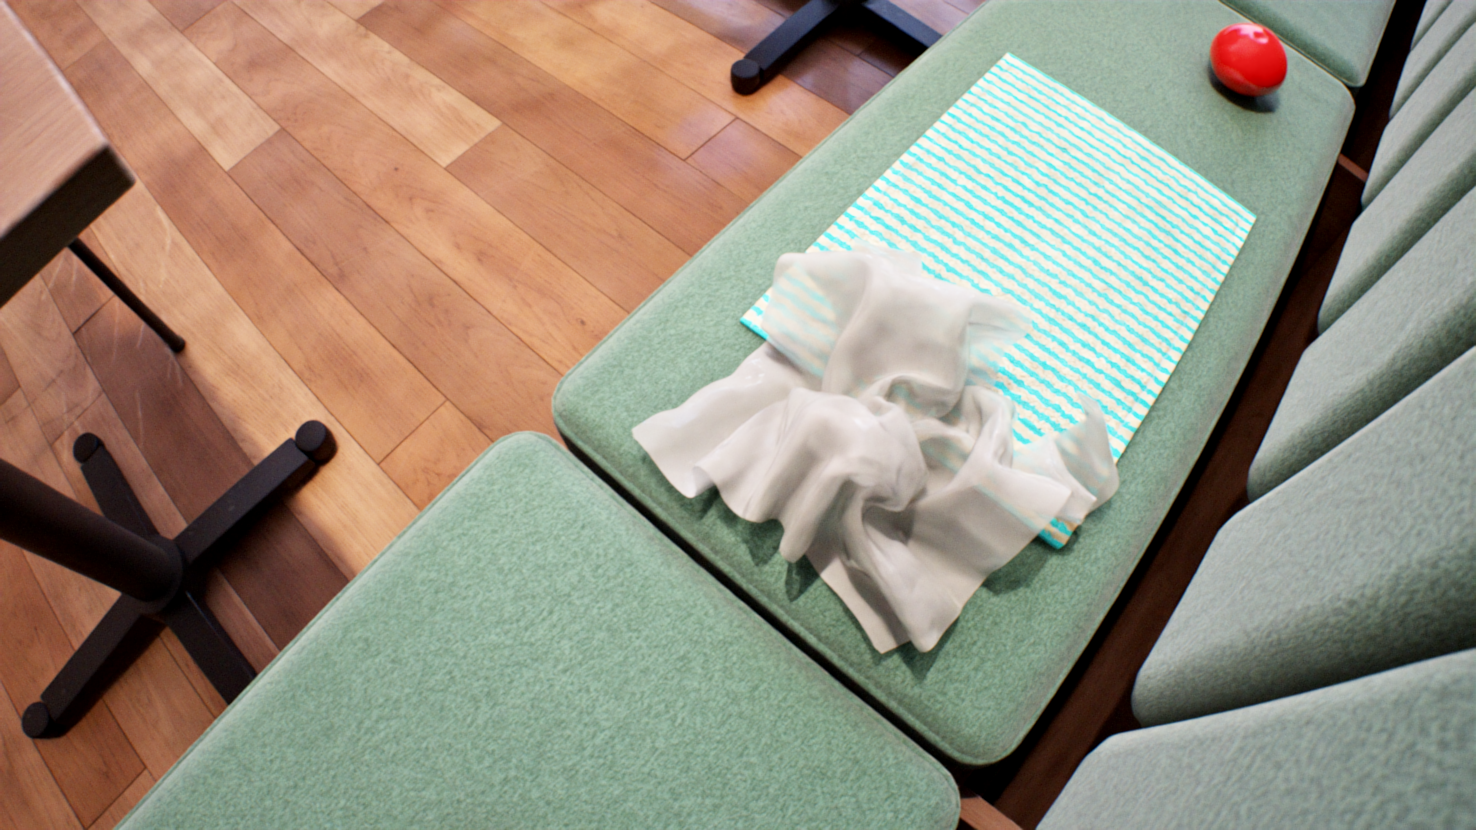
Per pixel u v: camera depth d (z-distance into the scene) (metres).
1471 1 0.538
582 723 0.449
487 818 0.422
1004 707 0.456
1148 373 0.551
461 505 0.509
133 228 1.185
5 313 1.110
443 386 1.058
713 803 0.430
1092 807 0.329
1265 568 0.337
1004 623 0.477
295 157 1.245
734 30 1.375
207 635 0.846
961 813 0.514
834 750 0.444
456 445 1.021
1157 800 0.277
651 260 1.150
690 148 1.246
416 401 1.047
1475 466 0.209
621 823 0.424
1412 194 0.433
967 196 0.619
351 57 1.355
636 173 1.222
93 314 1.109
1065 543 0.500
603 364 0.556
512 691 0.456
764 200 0.628
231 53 1.378
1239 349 0.572
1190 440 0.537
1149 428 0.536
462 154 1.243
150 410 1.035
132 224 1.189
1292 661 0.270
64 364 1.066
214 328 1.096
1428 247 0.358
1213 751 0.264
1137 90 0.689
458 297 1.120
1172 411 0.542
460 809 0.424
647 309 0.581
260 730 0.437
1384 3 0.811
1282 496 0.375
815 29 1.317
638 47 1.353
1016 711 0.457
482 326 1.099
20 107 0.282
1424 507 0.227
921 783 0.438
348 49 1.366
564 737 0.445
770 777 0.437
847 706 0.463
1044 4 0.741
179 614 0.851
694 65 1.332
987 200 0.617
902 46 1.338
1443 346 0.296
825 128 1.269
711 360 0.556
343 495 0.987
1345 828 0.162
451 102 1.294
